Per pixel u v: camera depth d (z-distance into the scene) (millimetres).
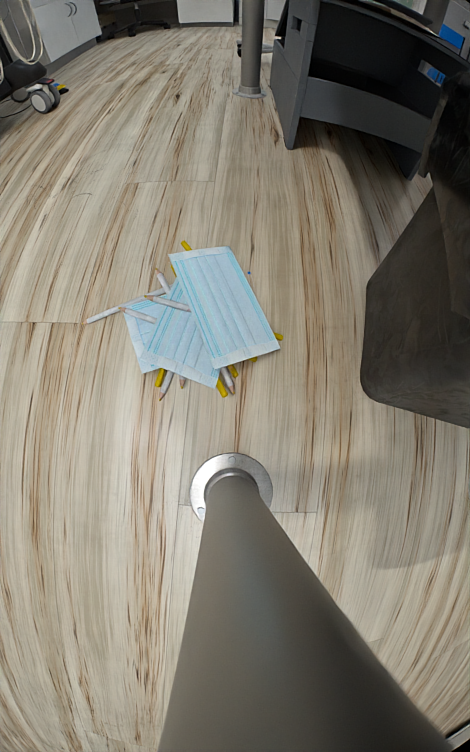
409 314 248
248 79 514
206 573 97
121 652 287
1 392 393
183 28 1007
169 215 452
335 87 302
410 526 318
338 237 431
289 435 362
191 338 348
